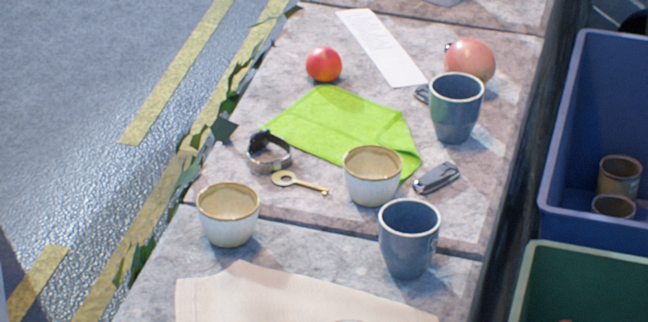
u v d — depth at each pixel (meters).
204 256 1.845
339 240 1.882
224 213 1.891
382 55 2.271
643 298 2.037
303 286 1.781
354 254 1.858
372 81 2.205
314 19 2.361
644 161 2.647
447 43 2.311
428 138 2.081
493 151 2.062
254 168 1.993
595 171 2.686
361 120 2.110
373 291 1.798
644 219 2.644
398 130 2.084
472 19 2.380
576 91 2.556
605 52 2.546
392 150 1.951
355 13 2.384
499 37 2.331
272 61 2.251
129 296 1.784
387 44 2.301
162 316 1.747
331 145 2.051
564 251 2.028
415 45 2.303
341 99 2.155
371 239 1.913
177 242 1.866
